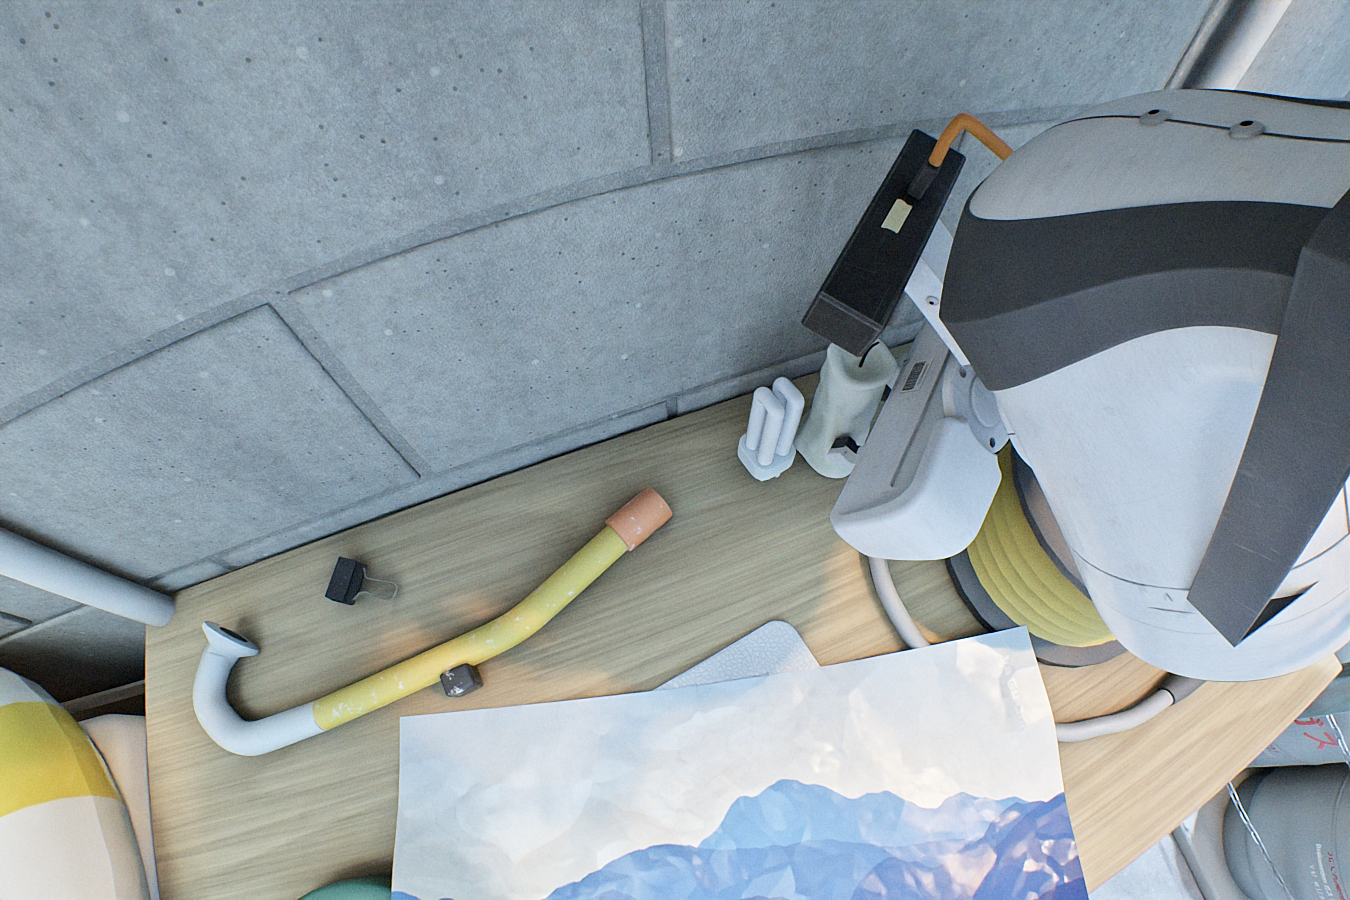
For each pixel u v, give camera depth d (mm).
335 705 326
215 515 339
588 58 200
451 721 343
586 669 361
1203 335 76
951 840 299
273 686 352
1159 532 115
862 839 302
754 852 301
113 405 234
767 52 221
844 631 369
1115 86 295
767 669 356
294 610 380
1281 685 327
